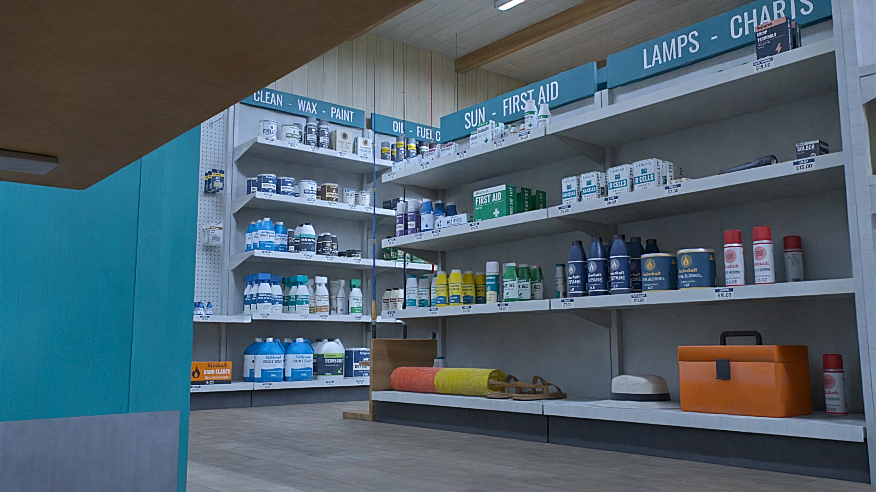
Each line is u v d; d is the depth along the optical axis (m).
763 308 2.402
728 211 2.522
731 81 2.201
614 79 2.898
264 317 4.346
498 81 6.365
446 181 3.493
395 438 2.698
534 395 2.714
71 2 0.185
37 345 1.311
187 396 1.488
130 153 0.326
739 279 2.138
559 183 3.108
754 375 2.065
